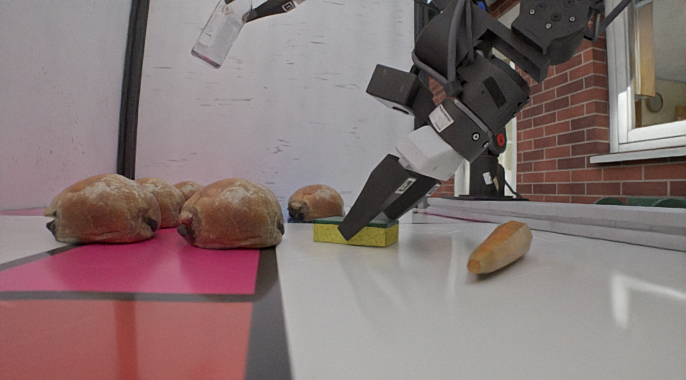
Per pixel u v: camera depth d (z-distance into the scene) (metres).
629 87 1.608
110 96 0.889
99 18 0.784
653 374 0.092
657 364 0.097
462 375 0.096
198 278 0.195
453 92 0.297
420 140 0.299
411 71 0.362
